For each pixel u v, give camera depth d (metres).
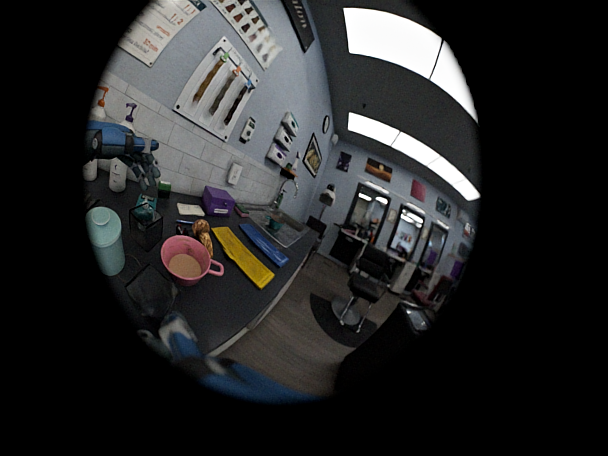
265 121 0.850
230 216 0.610
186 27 0.174
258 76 0.637
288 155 1.308
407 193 1.929
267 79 0.704
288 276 0.376
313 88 1.282
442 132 0.564
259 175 0.993
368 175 2.612
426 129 0.859
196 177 0.533
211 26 0.259
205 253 0.230
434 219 1.224
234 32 0.365
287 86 0.898
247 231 0.543
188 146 0.448
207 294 0.165
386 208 2.174
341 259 2.435
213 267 0.252
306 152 1.676
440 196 1.198
